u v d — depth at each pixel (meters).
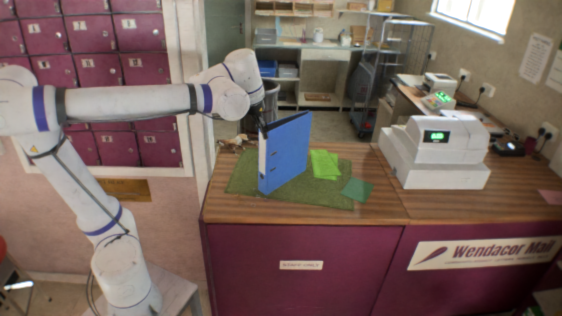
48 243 1.785
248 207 1.315
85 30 1.131
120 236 1.030
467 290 1.615
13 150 1.426
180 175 1.495
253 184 1.443
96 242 1.046
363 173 1.549
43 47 1.158
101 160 1.522
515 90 2.002
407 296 1.620
